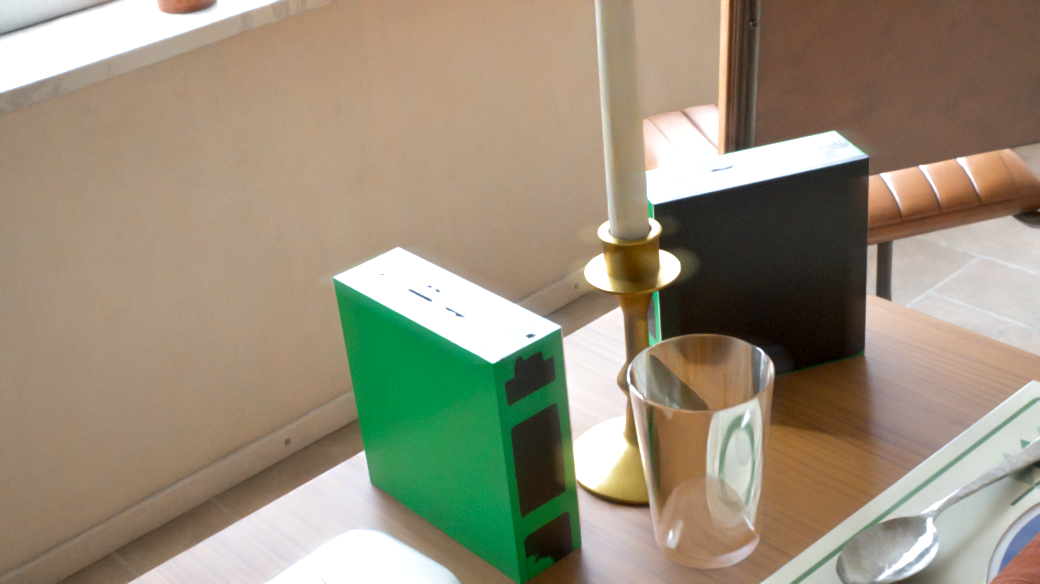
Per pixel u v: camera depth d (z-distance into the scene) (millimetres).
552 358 720
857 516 776
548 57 2362
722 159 872
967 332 935
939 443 834
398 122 2192
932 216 1789
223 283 2066
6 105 1632
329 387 2263
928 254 2603
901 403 873
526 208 2437
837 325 905
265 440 2194
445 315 738
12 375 1886
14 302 1856
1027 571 682
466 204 2340
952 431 843
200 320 2059
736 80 1530
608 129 738
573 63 2405
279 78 2022
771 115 1587
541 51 2347
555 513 760
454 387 731
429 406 759
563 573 766
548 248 2504
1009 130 1691
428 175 2266
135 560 2048
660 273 777
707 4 2588
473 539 781
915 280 2526
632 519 800
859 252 885
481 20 2240
